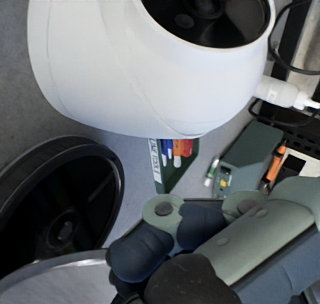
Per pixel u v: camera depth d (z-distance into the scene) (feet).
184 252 0.300
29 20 0.515
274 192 0.207
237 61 0.468
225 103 0.517
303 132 2.361
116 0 0.489
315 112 1.826
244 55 0.463
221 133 1.786
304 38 2.329
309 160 3.074
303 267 0.165
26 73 0.562
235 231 0.183
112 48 0.474
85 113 0.594
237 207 0.257
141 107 0.521
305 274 0.165
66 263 0.493
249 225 0.181
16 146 0.619
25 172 0.593
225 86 0.492
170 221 0.263
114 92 0.515
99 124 0.619
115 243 0.264
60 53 0.512
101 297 0.651
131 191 1.152
